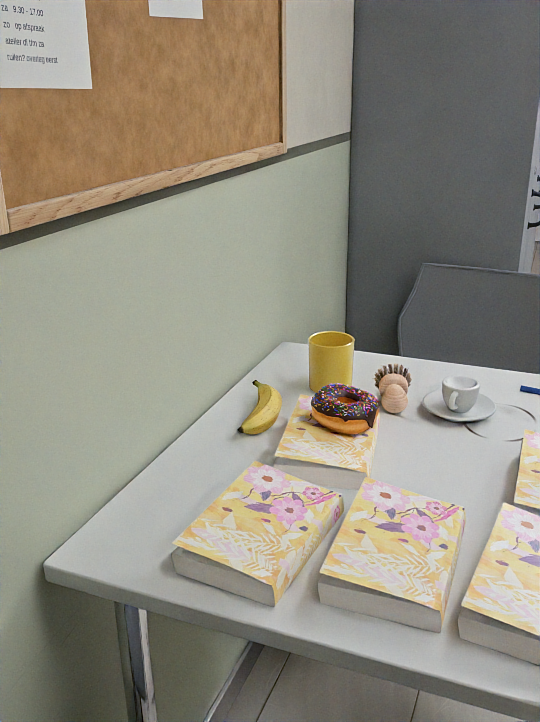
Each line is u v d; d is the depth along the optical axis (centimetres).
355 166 185.5
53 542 87.6
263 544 81.3
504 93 166.4
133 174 90.6
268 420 112.7
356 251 193.6
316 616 75.2
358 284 196.8
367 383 131.1
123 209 92.3
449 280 182.8
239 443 110.4
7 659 82.2
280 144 133.5
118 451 98.8
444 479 100.0
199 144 105.8
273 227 142.0
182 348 112.5
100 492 95.9
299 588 79.3
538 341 175.4
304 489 92.1
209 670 140.9
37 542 84.6
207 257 116.5
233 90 114.0
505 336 179.8
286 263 151.6
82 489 91.9
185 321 112.3
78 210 79.9
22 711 86.2
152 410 106.2
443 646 71.1
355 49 175.2
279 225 144.9
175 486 99.1
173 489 98.4
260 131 126.0
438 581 75.7
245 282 132.5
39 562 85.5
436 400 121.4
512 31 161.3
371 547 79.8
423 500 89.3
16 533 80.8
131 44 86.5
